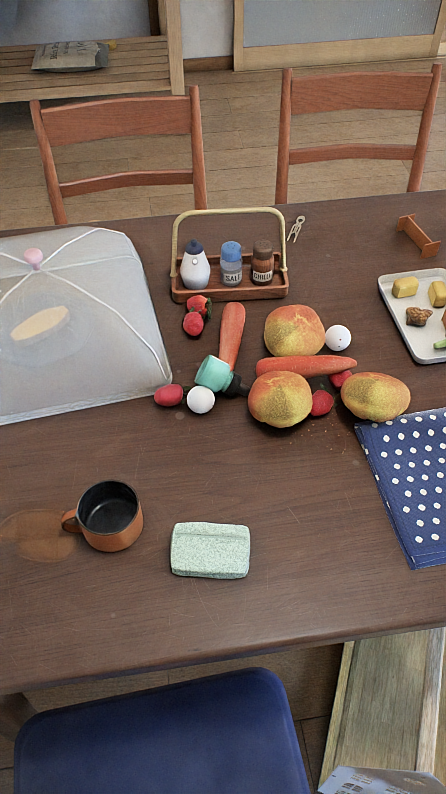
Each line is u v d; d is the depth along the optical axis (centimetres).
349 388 92.6
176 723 96.0
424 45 334.3
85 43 284.4
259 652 77.4
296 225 127.0
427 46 334.9
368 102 164.2
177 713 97.1
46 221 252.1
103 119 153.5
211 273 117.6
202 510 87.8
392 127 295.1
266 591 80.6
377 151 172.4
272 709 97.6
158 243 124.4
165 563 83.0
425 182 267.2
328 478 90.9
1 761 134.8
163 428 96.6
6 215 254.8
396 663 125.0
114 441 95.1
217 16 312.4
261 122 298.8
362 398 90.4
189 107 153.2
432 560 82.7
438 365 104.1
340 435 95.6
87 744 94.3
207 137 290.8
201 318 107.4
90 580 81.7
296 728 138.3
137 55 292.8
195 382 97.9
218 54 326.5
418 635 128.3
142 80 278.3
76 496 89.3
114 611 79.1
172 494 89.4
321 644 78.6
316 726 138.5
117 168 275.4
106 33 311.1
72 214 254.9
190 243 109.6
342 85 160.1
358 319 110.9
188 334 108.9
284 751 94.1
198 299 109.3
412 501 87.6
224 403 99.5
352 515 87.2
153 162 278.1
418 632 128.7
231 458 93.1
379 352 106.0
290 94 159.5
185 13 309.2
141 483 90.6
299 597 80.1
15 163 278.3
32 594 80.6
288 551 84.0
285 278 113.4
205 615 78.8
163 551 84.1
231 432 96.0
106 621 78.4
